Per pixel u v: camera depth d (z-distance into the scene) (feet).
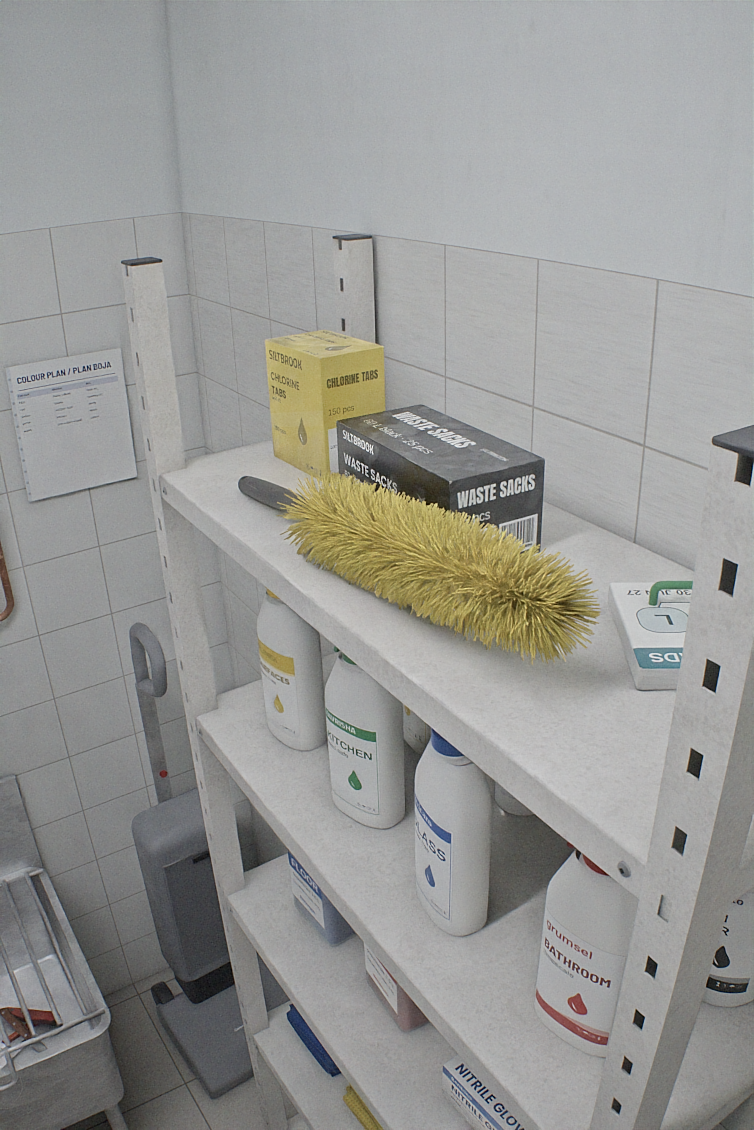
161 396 3.210
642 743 1.824
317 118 3.577
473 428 2.770
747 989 2.385
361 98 3.280
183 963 6.206
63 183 4.638
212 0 4.062
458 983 2.570
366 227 3.502
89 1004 5.413
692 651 1.295
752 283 2.127
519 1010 2.473
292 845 3.172
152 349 3.124
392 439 2.692
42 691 5.709
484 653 2.157
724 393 2.299
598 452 2.766
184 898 5.945
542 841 3.100
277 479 3.238
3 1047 5.551
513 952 2.667
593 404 2.726
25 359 4.892
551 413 2.900
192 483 3.228
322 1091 4.524
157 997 6.670
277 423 3.362
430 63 2.891
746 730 1.283
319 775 3.460
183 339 5.380
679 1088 2.206
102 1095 5.129
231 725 3.762
